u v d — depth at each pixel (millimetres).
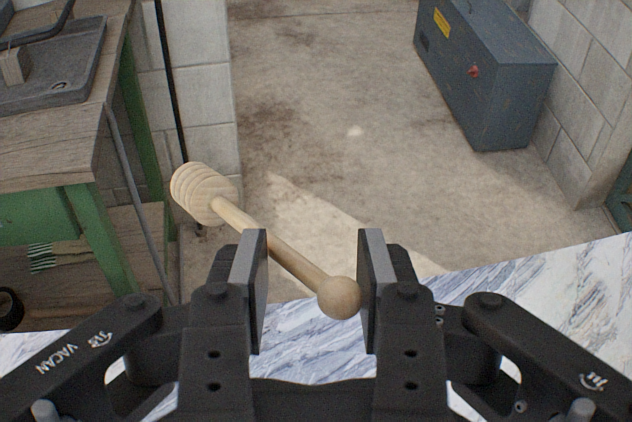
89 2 1011
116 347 100
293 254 157
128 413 105
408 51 2430
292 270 154
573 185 1757
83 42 886
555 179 1877
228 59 1272
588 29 1510
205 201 198
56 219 750
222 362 87
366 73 2290
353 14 2659
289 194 1797
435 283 589
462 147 1984
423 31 2269
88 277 1310
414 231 1703
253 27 2542
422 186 1839
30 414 77
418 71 2318
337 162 1907
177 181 208
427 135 2023
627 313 556
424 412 73
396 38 2507
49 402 79
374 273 131
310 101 2141
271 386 92
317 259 1621
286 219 1723
